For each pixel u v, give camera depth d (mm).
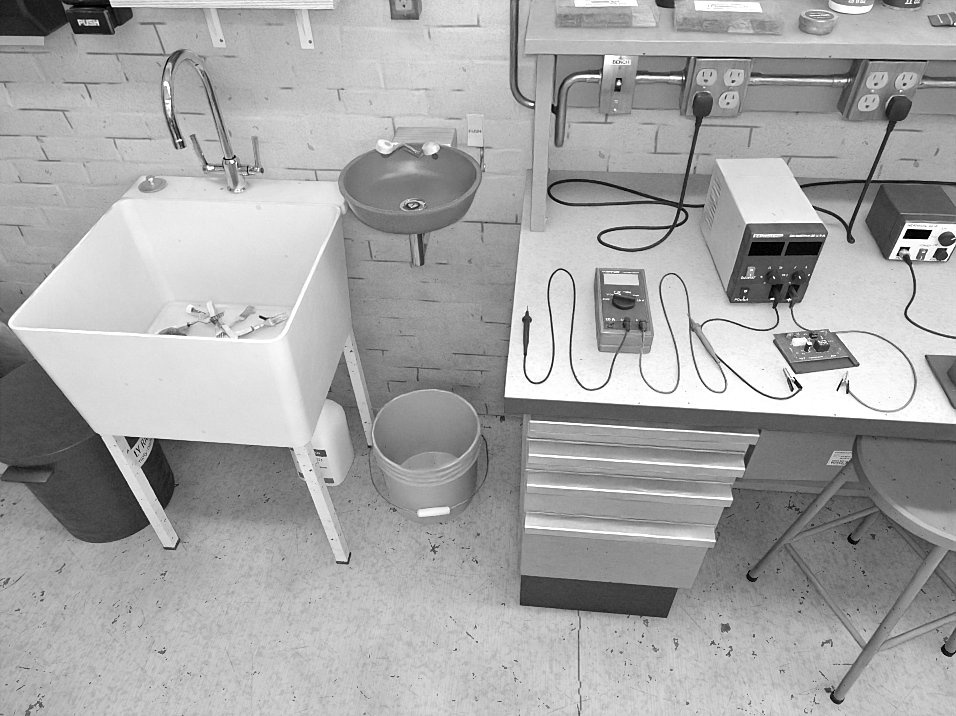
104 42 1537
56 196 1843
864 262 1347
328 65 1522
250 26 1480
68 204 1858
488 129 1587
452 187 1521
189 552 1935
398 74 1520
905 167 1549
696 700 1620
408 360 2140
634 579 1532
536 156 1329
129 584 1868
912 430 1065
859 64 1156
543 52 1164
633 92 1214
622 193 1554
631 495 1260
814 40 1118
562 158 1618
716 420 1094
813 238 1152
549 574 1555
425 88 1535
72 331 1312
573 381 1130
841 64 1191
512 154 1624
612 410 1103
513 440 2200
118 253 1658
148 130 1678
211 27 1484
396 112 1581
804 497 2020
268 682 1672
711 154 1574
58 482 1739
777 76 1201
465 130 1595
